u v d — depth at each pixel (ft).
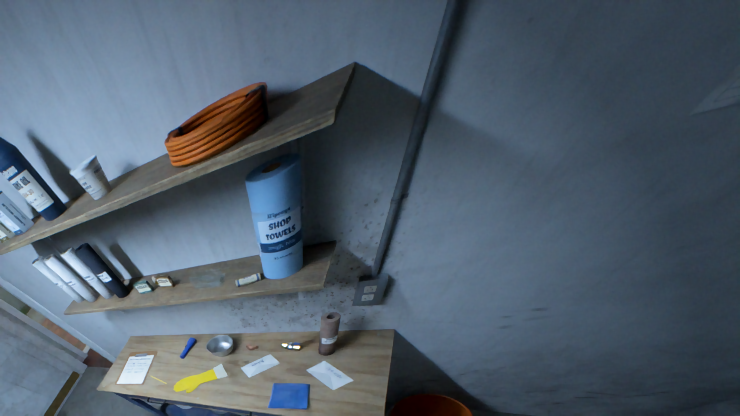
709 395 2.931
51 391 9.463
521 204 1.779
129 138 2.035
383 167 1.788
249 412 3.795
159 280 3.060
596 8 1.100
